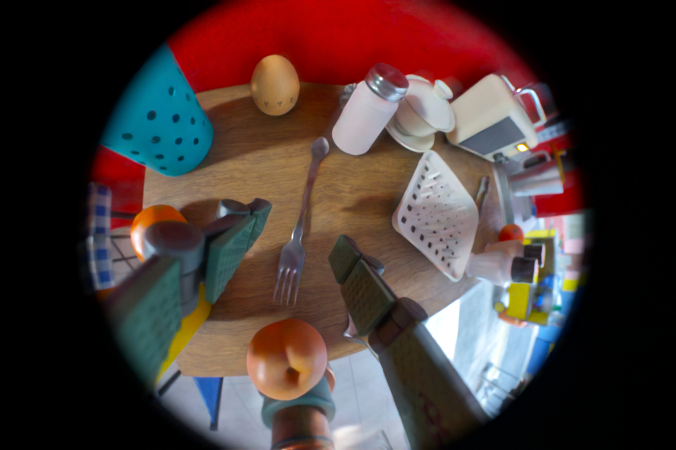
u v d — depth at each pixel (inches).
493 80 4.73
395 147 8.58
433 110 5.50
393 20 3.75
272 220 6.45
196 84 5.08
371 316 2.28
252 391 30.51
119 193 10.31
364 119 5.13
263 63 3.98
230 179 6.05
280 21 3.52
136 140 2.34
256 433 27.07
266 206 3.56
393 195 8.16
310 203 6.94
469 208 9.67
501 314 66.95
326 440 8.89
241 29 3.36
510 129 6.00
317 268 6.78
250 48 4.41
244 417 27.55
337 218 7.21
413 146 8.12
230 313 5.53
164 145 3.35
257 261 6.13
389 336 2.00
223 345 5.20
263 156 6.52
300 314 6.38
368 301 2.52
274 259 6.33
